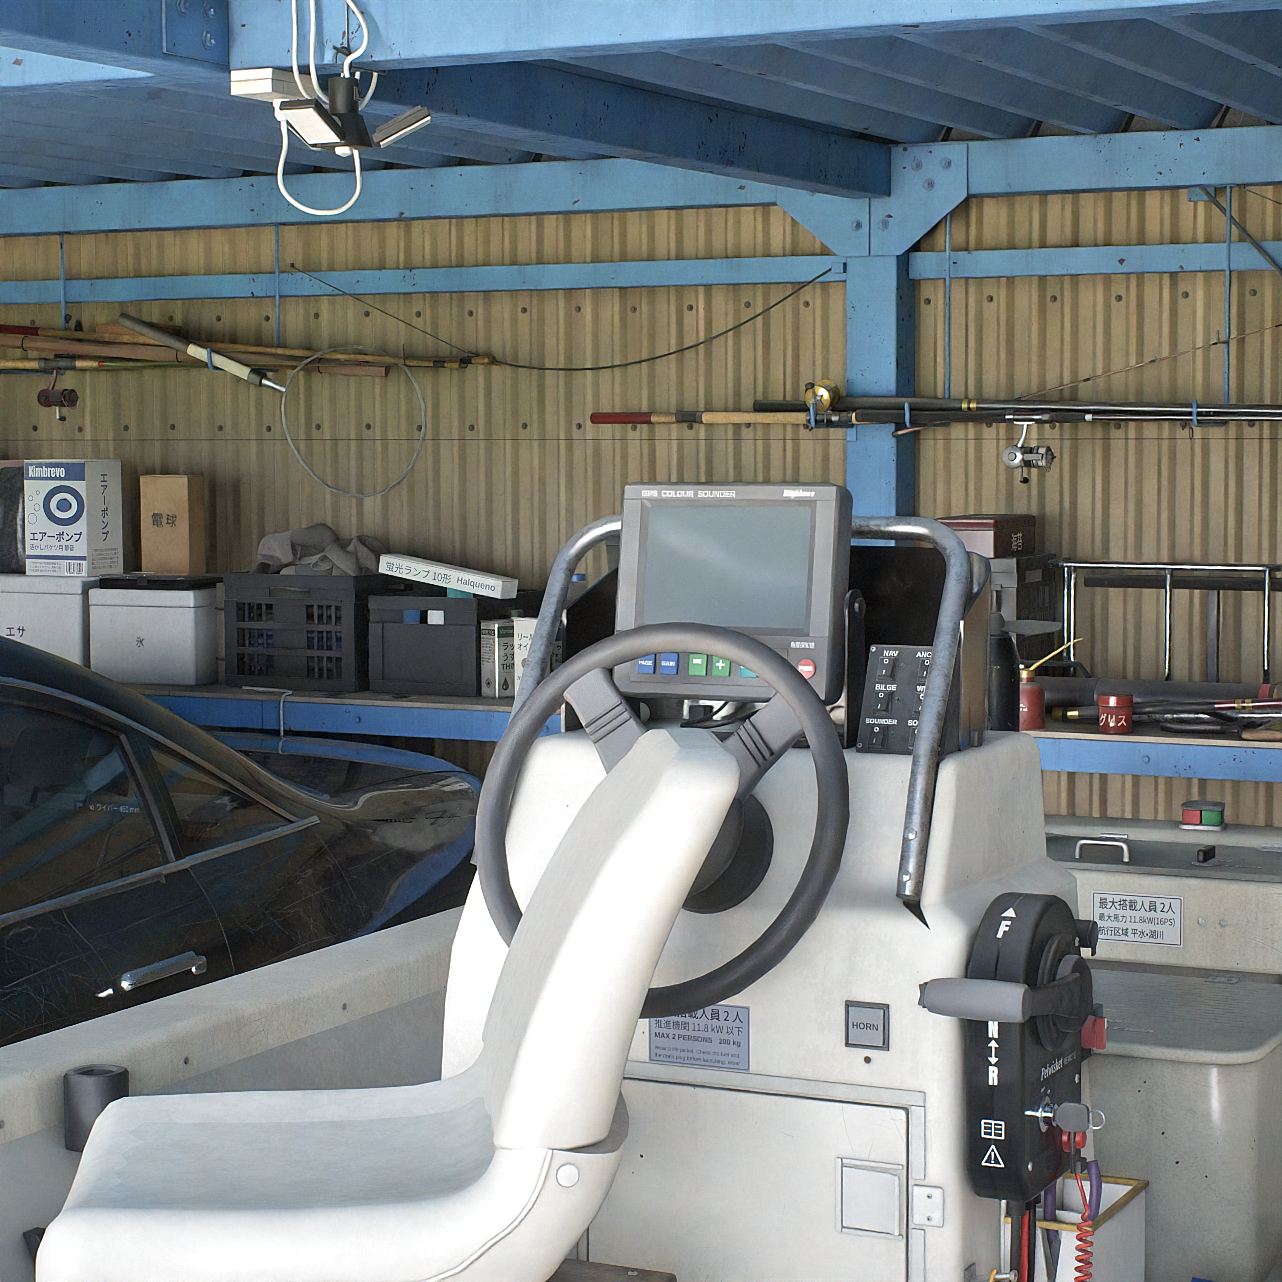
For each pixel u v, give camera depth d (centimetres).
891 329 646.0
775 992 254.9
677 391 685.2
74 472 688.6
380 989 340.5
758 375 675.0
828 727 245.4
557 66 523.5
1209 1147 335.2
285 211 716.0
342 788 553.0
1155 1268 339.1
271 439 739.6
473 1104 235.8
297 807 516.4
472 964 268.7
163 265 750.4
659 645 254.8
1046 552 648.4
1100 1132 341.0
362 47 395.0
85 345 713.2
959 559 262.0
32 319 771.1
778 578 263.6
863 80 546.4
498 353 707.9
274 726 648.9
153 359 707.5
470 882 556.3
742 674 263.7
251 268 736.4
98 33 382.8
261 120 589.3
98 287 752.2
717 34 374.6
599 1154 206.5
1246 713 563.8
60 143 633.4
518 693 273.4
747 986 242.9
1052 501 646.9
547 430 703.3
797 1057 254.4
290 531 666.2
